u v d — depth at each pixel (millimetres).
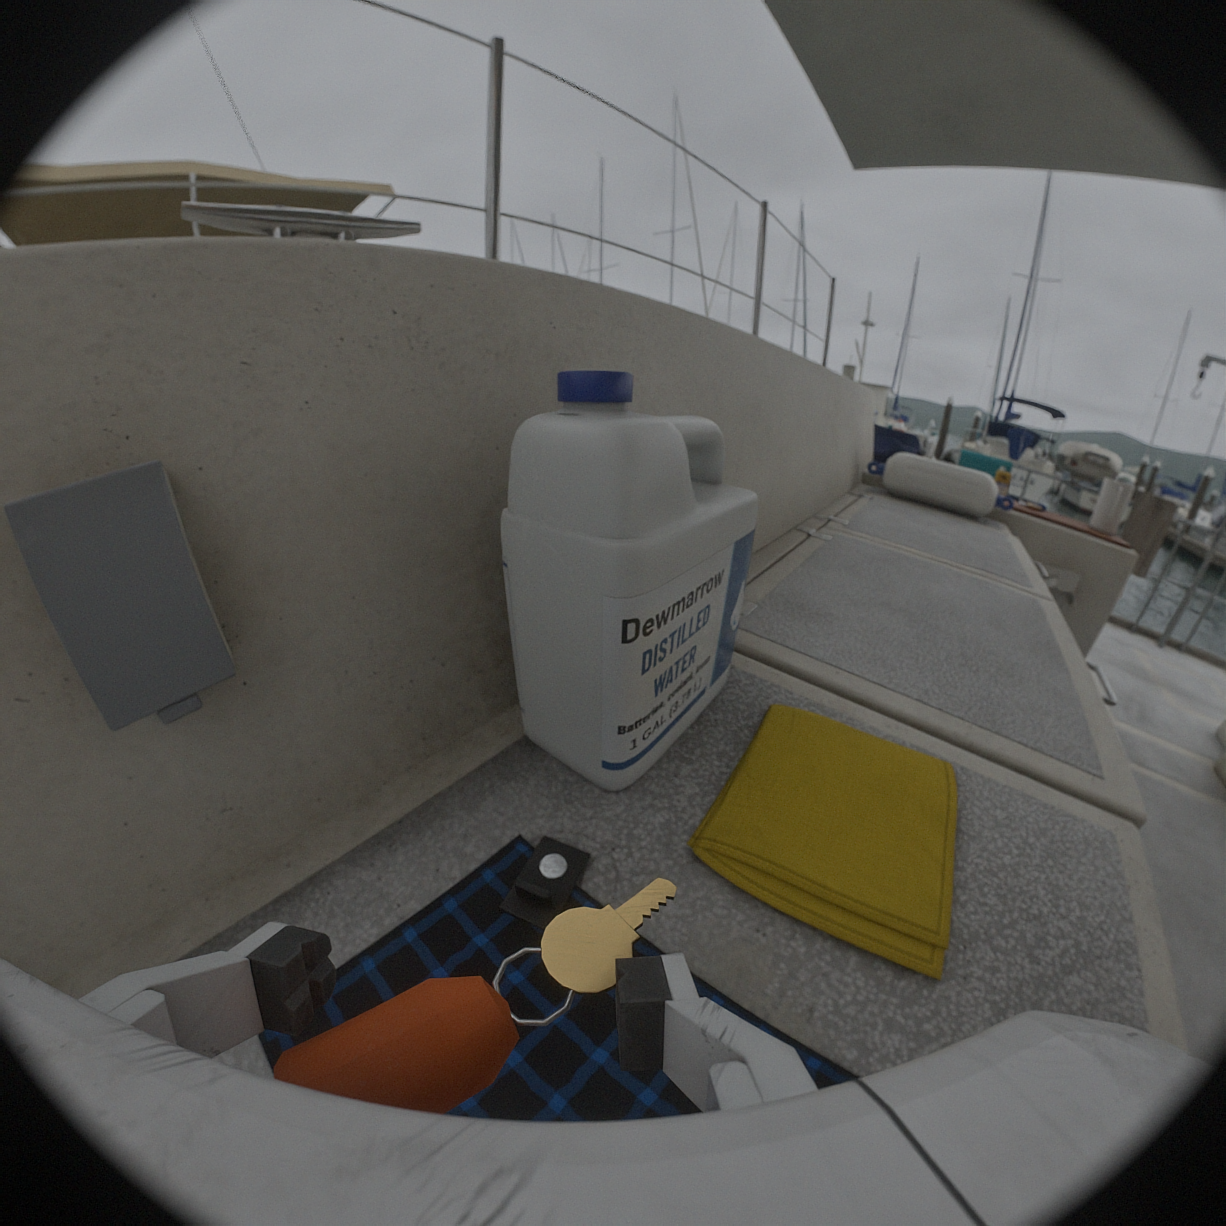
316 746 257
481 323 289
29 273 82
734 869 250
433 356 268
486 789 308
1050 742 333
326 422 226
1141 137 470
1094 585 1076
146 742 169
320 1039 52
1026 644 507
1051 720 362
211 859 200
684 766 337
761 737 353
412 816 280
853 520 1023
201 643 166
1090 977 147
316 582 243
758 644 500
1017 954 174
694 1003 59
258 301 172
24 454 103
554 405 364
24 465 104
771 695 417
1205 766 994
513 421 335
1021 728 356
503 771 325
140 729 166
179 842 184
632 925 88
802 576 681
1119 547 985
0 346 83
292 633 236
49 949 113
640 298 416
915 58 567
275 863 228
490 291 286
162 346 142
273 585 222
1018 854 236
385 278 224
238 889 204
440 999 62
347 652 268
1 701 107
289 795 244
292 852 238
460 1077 52
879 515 1100
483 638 358
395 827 270
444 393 283
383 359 242
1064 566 1136
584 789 315
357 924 204
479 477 324
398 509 278
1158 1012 115
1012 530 1232
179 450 164
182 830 186
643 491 215
